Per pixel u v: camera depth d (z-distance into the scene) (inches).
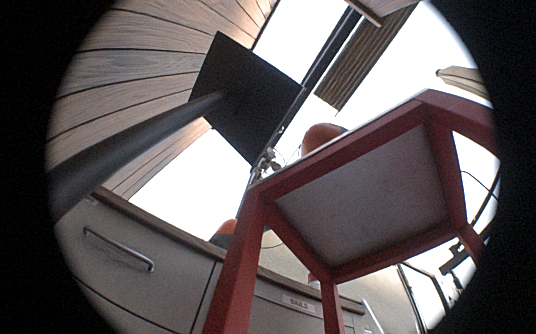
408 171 15.39
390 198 16.72
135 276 14.52
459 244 136.09
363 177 15.98
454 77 57.35
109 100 20.10
